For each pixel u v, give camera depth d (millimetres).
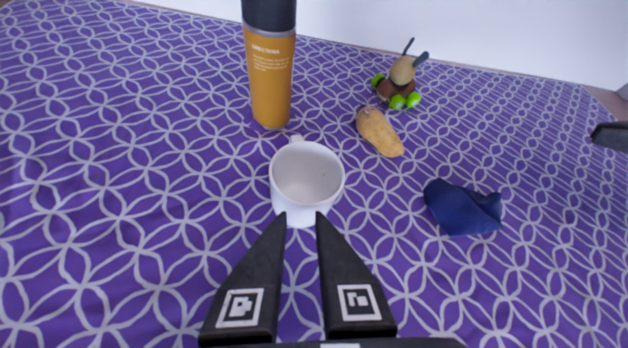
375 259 277
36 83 341
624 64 624
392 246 288
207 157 319
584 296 298
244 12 237
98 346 196
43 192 258
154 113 347
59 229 240
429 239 306
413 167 376
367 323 98
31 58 368
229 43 490
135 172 289
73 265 225
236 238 263
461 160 406
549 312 278
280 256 138
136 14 488
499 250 315
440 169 384
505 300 277
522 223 348
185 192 285
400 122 436
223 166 315
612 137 240
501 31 561
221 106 380
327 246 144
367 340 90
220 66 440
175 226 260
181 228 260
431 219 324
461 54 609
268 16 230
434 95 513
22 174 265
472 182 379
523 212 361
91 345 196
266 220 281
